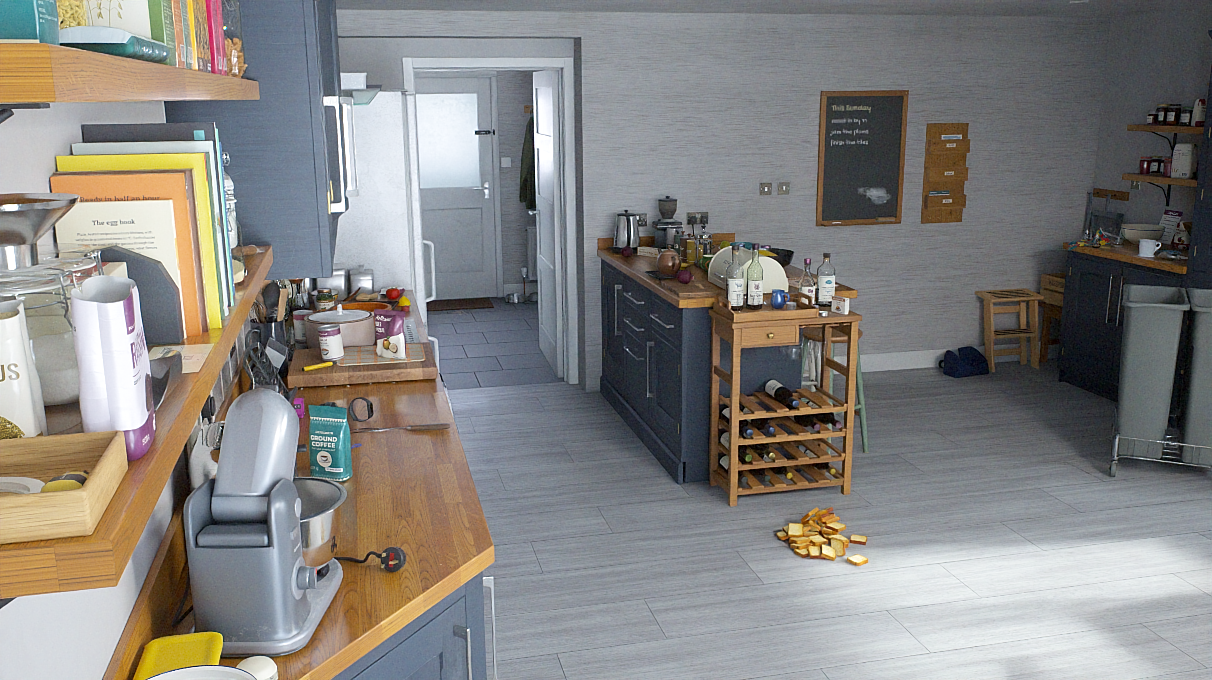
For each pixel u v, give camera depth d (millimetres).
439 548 2176
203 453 2101
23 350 937
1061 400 6332
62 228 1403
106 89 875
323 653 1768
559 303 6800
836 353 6952
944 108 6739
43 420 973
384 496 2462
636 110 6276
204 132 1628
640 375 5663
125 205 1415
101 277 1026
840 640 3573
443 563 2105
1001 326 7201
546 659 3468
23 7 763
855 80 6556
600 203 6352
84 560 798
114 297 1032
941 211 6882
